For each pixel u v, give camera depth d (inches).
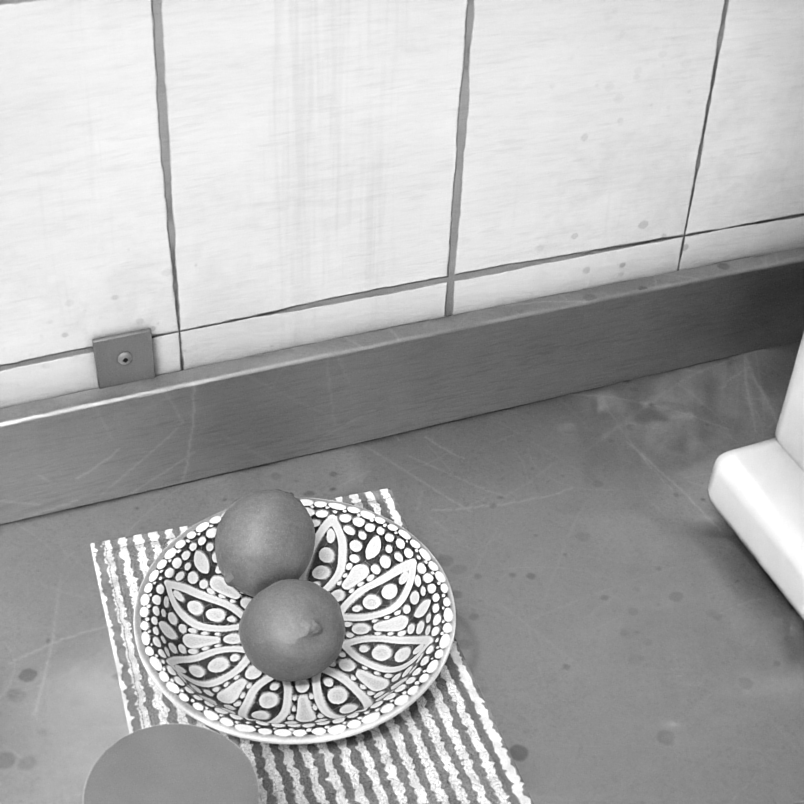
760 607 32.71
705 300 39.08
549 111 33.33
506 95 32.49
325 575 32.51
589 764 28.70
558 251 36.54
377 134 31.75
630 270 38.14
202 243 31.75
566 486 36.11
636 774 28.50
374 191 32.80
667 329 39.22
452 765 28.37
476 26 30.85
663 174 36.25
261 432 35.38
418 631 30.72
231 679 29.72
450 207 34.07
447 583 31.20
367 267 34.26
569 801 27.88
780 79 35.68
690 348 40.20
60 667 30.14
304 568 31.25
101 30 27.18
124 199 30.09
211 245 31.89
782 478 33.21
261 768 28.05
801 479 33.21
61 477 33.58
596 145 34.65
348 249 33.64
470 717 29.46
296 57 29.52
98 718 29.03
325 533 33.04
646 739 29.30
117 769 23.18
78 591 32.12
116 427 33.28
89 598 31.96
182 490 35.26
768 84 35.63
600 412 38.76
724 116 35.76
